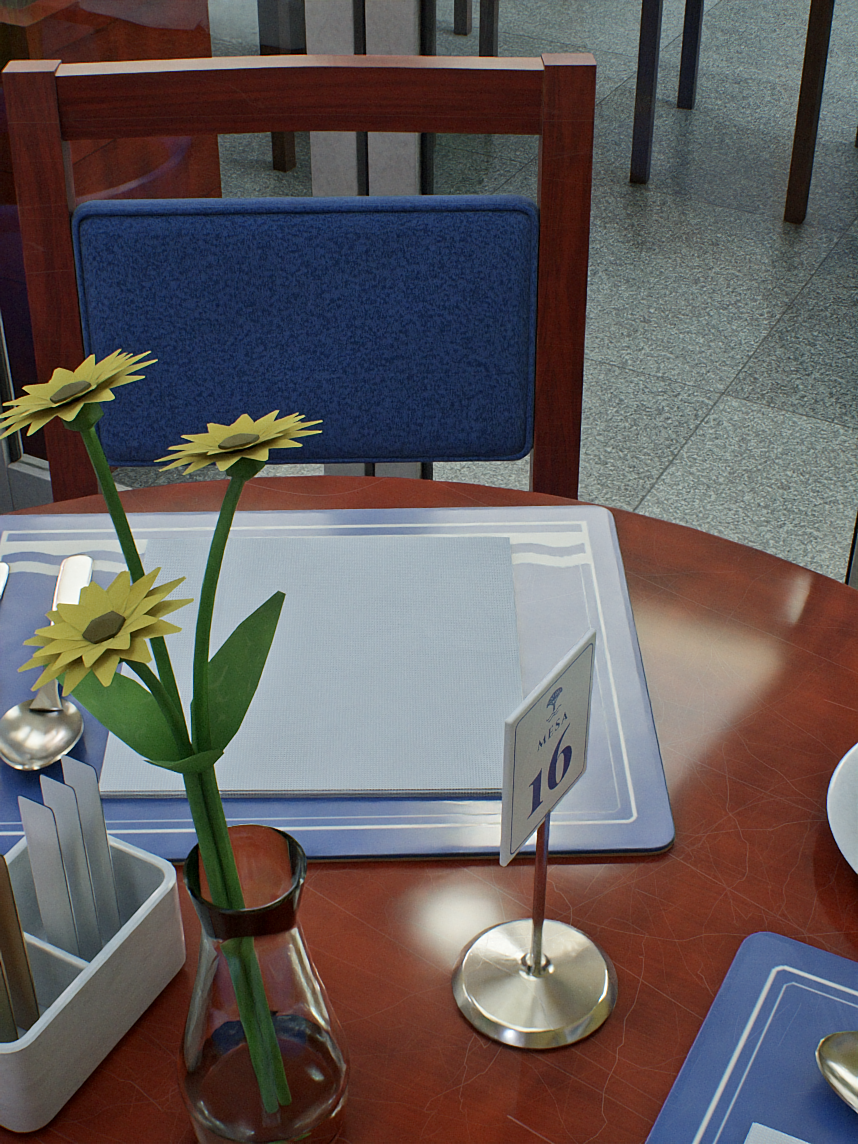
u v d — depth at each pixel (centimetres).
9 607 92.1
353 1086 68.5
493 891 76.7
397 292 127.2
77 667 47.9
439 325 128.4
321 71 120.9
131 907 73.3
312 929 75.0
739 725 85.4
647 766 82.4
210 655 88.3
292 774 81.4
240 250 125.7
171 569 94.1
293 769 81.6
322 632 89.8
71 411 48.7
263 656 56.8
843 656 89.6
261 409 131.9
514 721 60.4
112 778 81.1
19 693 86.5
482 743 83.1
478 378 130.8
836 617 92.2
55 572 94.5
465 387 131.1
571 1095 68.1
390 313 128.0
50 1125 66.9
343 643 89.1
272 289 127.3
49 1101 65.9
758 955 73.2
